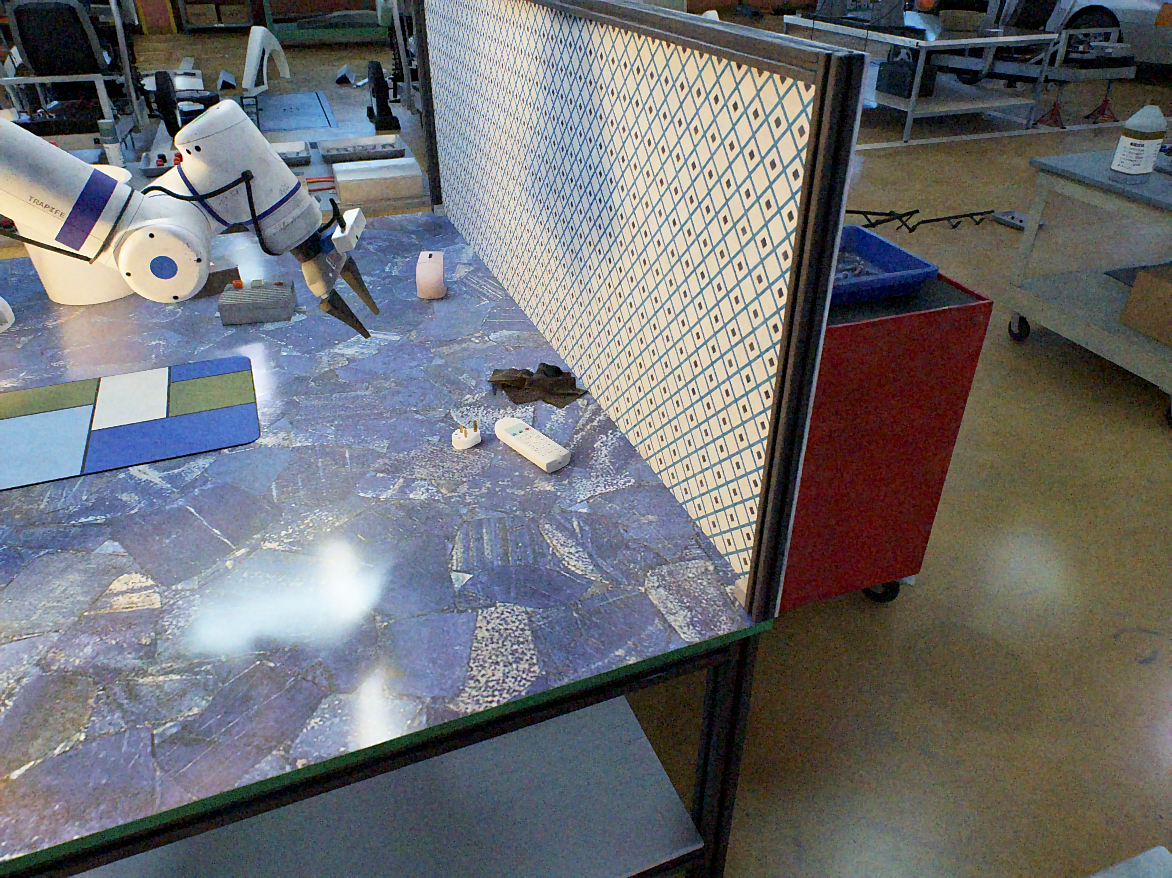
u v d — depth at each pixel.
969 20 6.483
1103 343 3.060
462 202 2.323
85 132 4.598
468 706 0.995
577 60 1.372
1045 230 4.714
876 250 1.868
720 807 1.354
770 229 0.950
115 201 0.980
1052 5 7.276
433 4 2.190
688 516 1.308
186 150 1.110
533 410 1.579
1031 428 2.916
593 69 1.320
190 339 1.826
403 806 1.420
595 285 1.497
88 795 0.893
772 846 1.612
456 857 1.344
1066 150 6.282
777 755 1.785
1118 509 2.525
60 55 5.109
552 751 1.514
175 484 1.371
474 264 2.218
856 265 1.844
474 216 2.227
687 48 1.041
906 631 2.093
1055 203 5.148
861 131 6.773
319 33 10.251
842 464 1.785
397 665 1.048
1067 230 4.717
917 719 1.866
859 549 1.950
